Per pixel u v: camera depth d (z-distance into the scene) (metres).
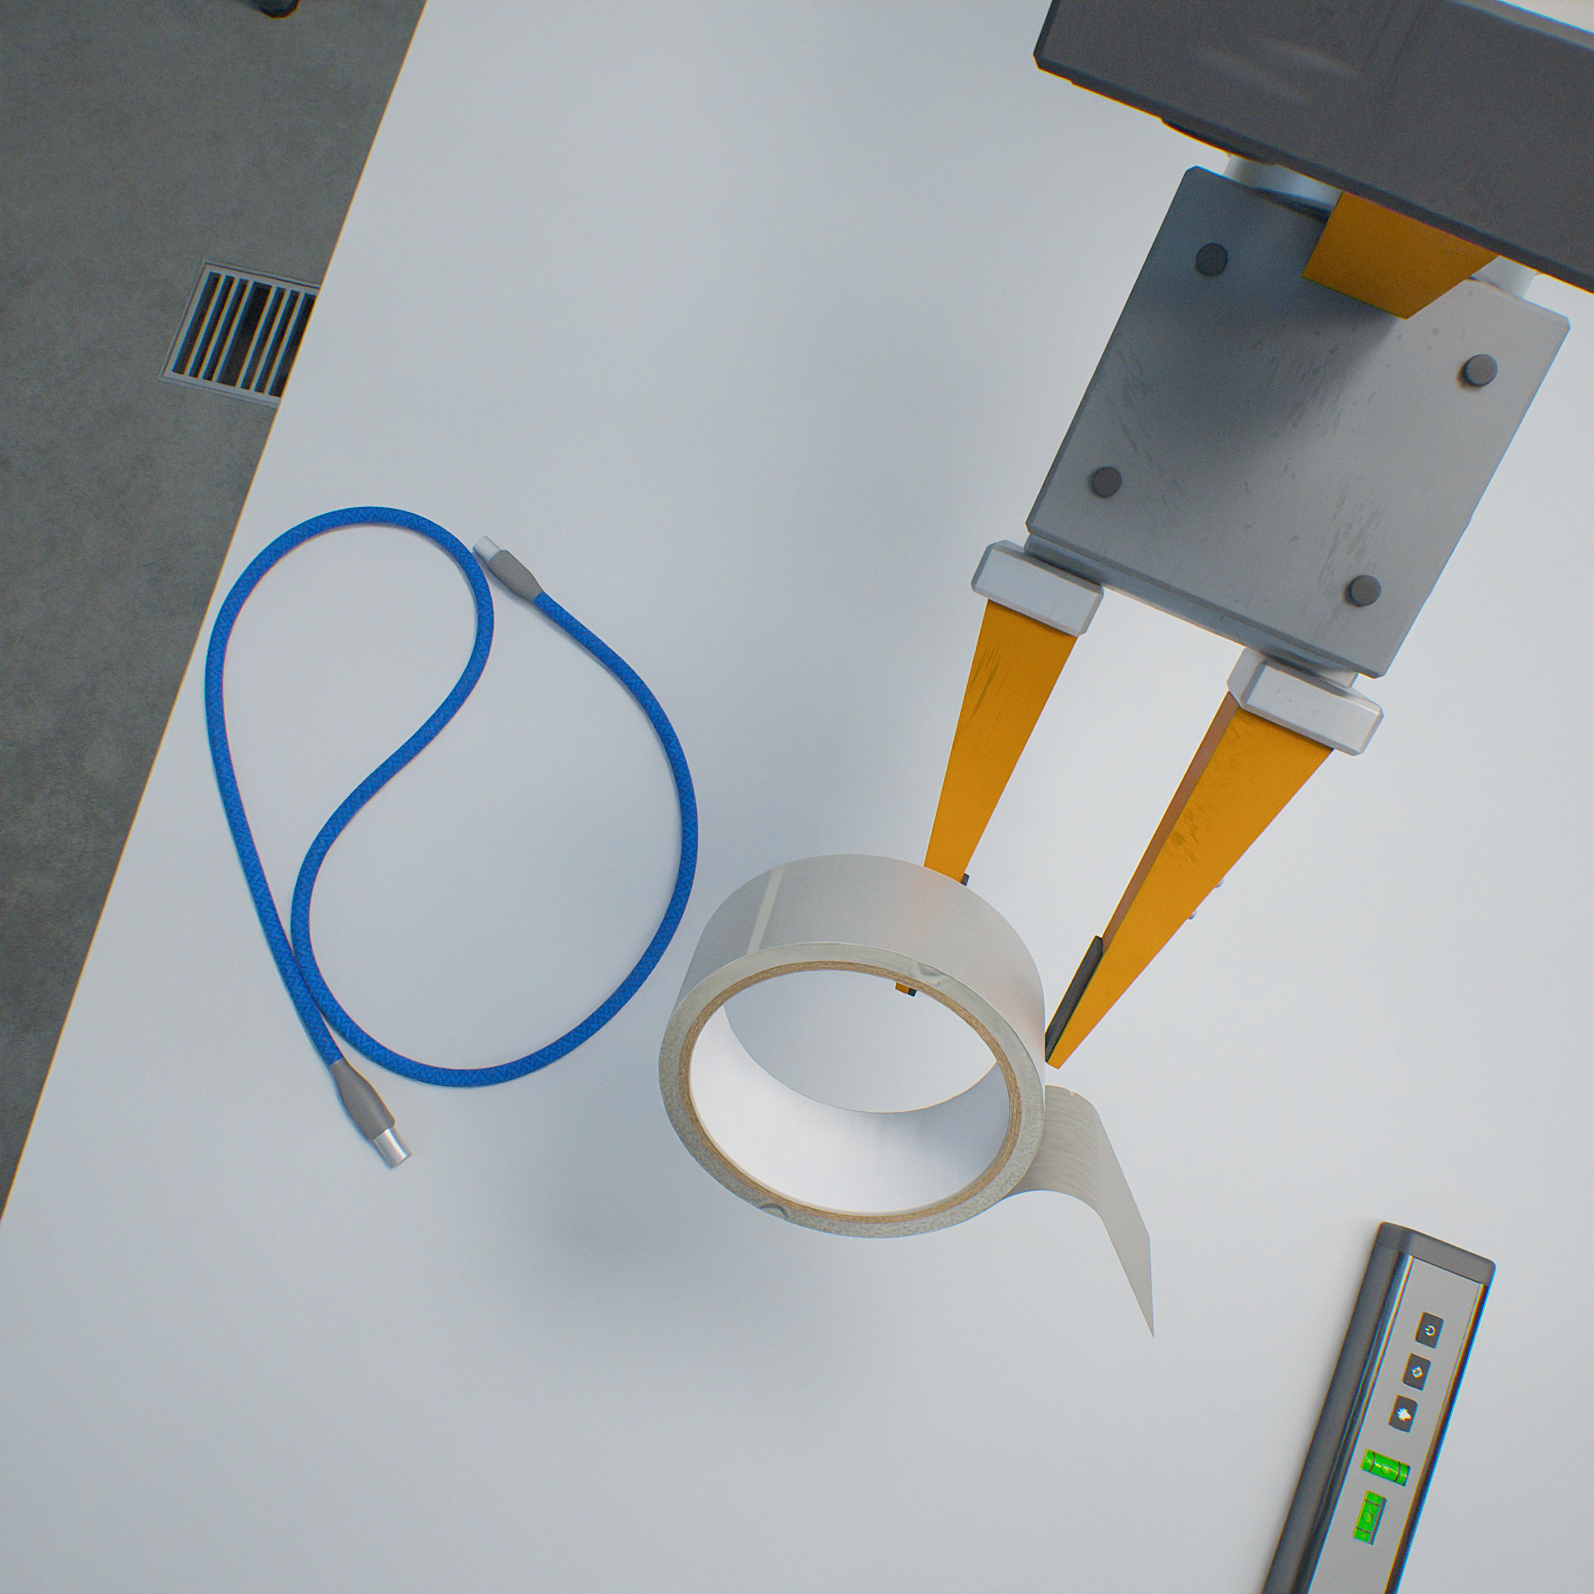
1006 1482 0.537
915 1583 0.530
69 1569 0.528
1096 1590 0.530
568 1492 0.535
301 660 0.602
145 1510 0.532
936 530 0.617
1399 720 0.600
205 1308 0.548
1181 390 0.274
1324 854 0.588
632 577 0.611
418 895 0.582
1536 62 0.164
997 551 0.298
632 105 0.659
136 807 1.331
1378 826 0.591
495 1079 0.560
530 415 0.626
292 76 1.495
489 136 0.655
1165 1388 0.545
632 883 0.583
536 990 0.574
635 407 0.627
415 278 0.639
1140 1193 0.560
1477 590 0.613
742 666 0.603
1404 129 0.172
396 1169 0.559
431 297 0.638
